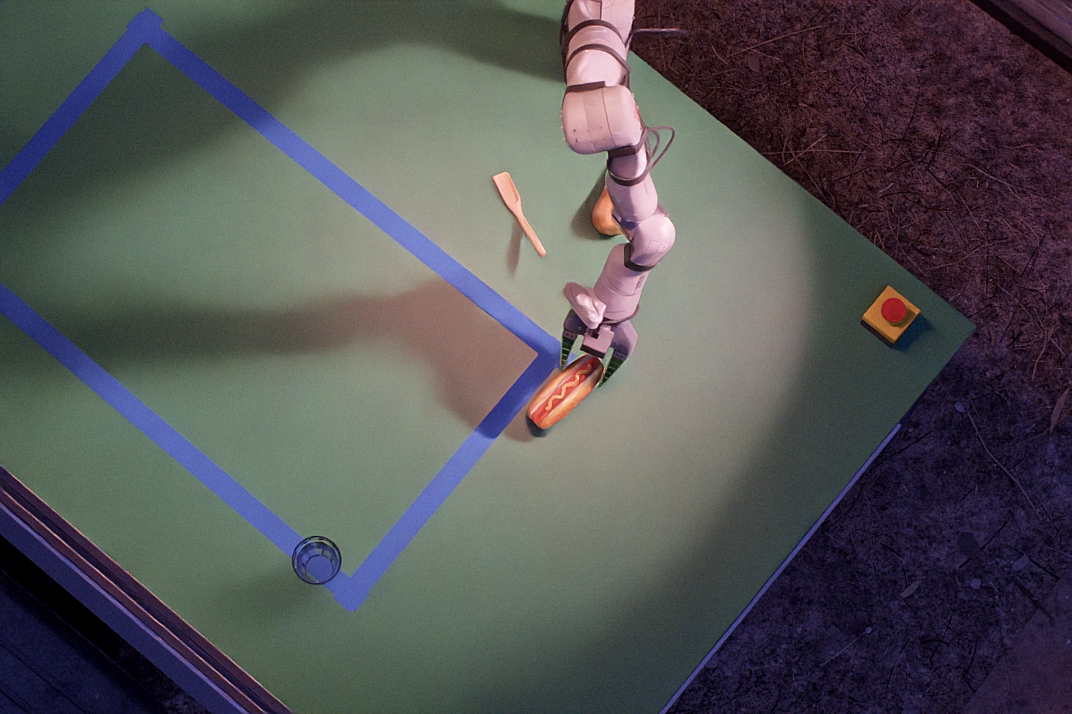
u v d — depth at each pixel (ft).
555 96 17.254
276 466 16.730
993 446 19.849
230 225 17.033
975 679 19.500
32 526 14.279
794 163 20.249
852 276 17.060
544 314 16.964
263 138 17.153
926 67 20.426
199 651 14.196
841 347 16.966
